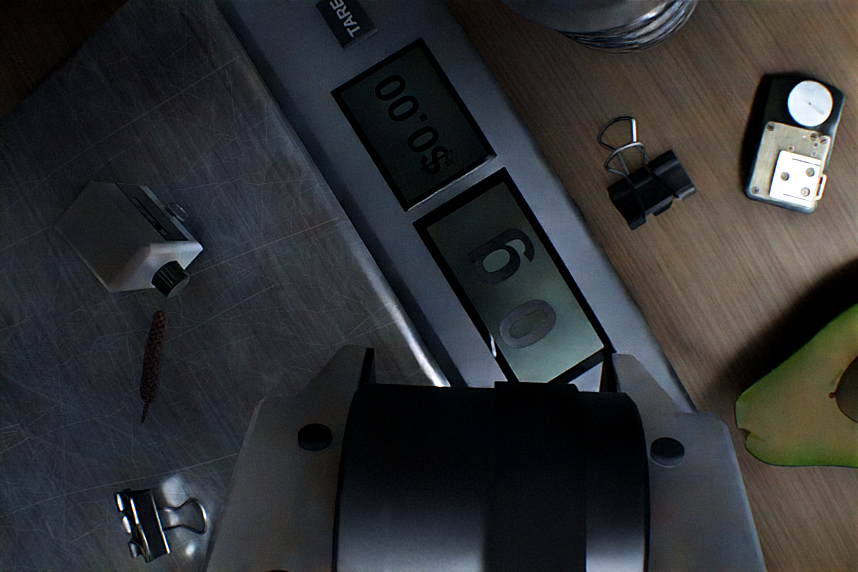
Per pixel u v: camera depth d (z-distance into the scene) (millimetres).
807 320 372
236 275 404
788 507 386
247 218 398
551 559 122
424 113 391
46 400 457
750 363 385
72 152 428
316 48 397
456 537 128
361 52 395
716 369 391
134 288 373
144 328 427
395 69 393
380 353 384
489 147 389
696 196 384
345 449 137
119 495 438
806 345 346
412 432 138
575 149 401
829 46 352
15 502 478
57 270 442
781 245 373
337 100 395
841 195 360
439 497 130
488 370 386
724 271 384
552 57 398
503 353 385
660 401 198
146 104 409
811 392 348
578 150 400
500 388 145
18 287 453
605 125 392
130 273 358
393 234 391
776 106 352
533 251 385
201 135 400
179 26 397
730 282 383
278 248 394
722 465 155
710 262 385
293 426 172
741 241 379
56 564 473
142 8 402
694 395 396
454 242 388
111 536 455
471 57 392
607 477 129
